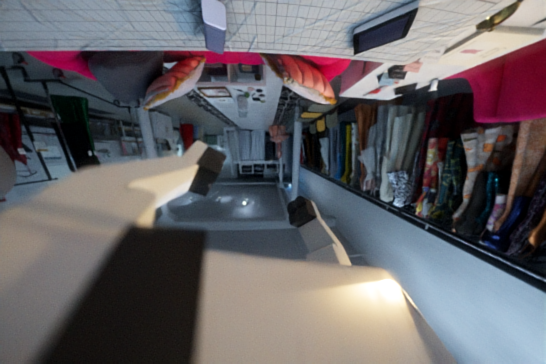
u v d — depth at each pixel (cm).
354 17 25.9
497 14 34.4
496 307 117.2
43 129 272.2
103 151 431.3
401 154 186.8
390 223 237.7
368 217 293.3
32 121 284.6
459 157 116.0
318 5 23.9
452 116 132.2
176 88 87.5
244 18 26.6
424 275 180.2
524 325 102.1
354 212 343.1
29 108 254.5
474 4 22.0
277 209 571.9
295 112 346.8
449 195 133.7
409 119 173.2
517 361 104.0
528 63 64.5
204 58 103.2
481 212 111.0
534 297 98.5
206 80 175.8
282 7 24.4
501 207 98.2
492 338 118.3
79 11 23.5
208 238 375.9
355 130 268.2
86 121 191.0
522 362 101.7
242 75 184.6
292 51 36.4
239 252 326.5
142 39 31.0
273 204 623.9
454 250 149.6
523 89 67.9
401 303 5.8
